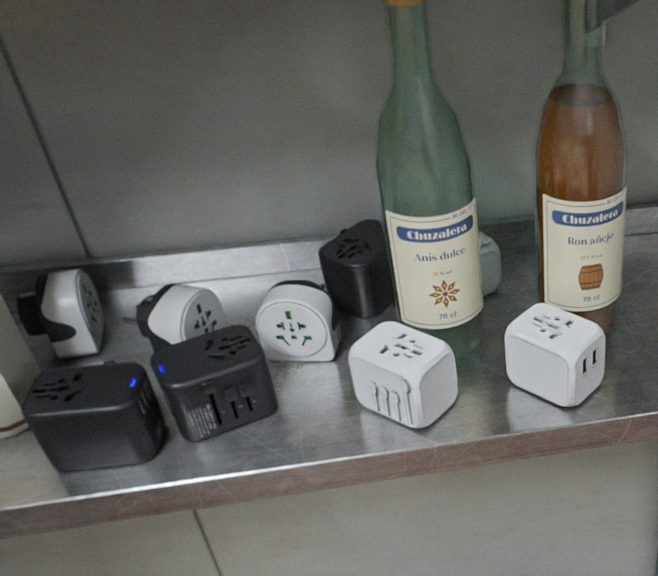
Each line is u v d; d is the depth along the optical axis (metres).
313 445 0.662
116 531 1.012
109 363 0.640
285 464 0.646
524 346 0.683
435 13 0.731
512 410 0.697
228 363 0.643
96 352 0.733
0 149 0.719
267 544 1.082
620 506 1.197
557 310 0.704
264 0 0.694
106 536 1.013
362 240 0.777
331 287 0.775
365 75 0.750
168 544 1.044
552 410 0.698
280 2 0.698
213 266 0.816
